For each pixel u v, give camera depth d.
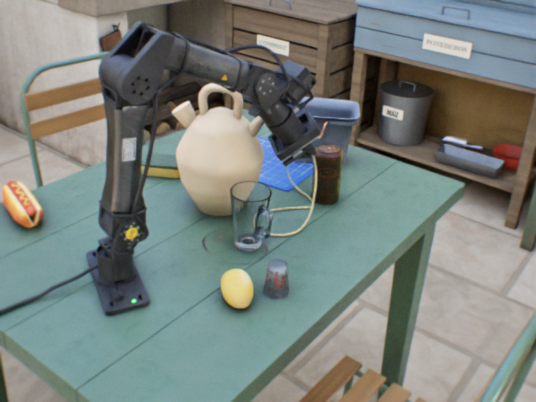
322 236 1.268
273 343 0.980
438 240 2.643
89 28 2.716
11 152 3.191
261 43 3.074
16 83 3.245
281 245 1.230
